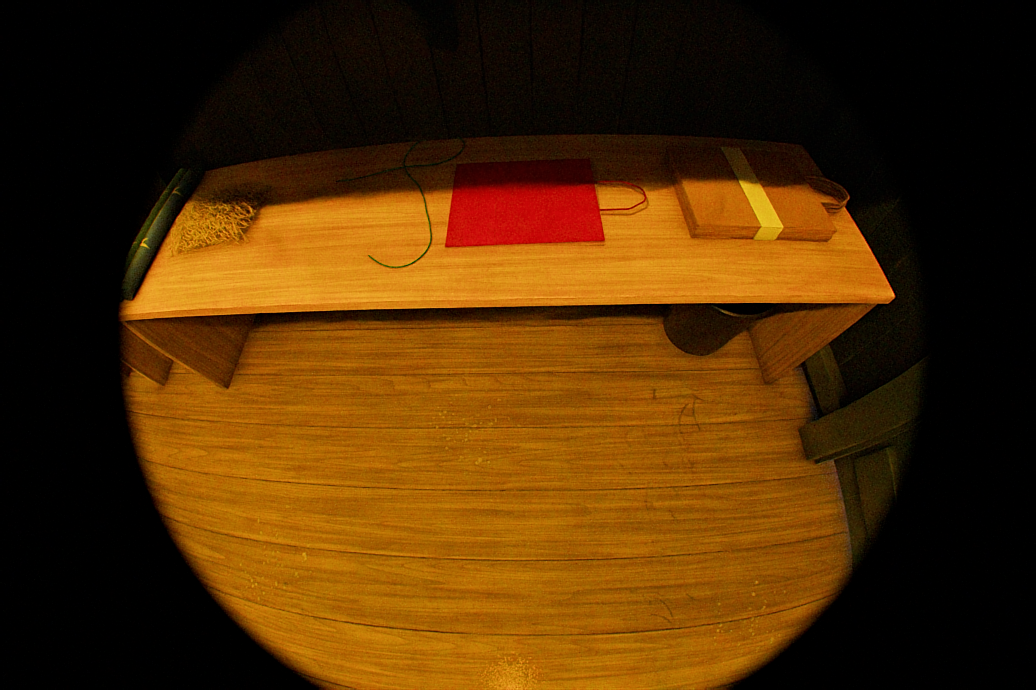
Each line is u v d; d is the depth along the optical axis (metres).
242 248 0.594
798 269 0.526
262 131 0.714
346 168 0.690
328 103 0.675
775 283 0.514
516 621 0.646
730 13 0.517
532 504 0.755
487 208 0.603
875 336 0.637
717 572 0.670
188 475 0.789
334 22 0.537
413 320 0.996
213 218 0.582
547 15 0.551
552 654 0.614
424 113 0.709
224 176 0.718
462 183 0.639
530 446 0.816
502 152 0.690
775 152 0.633
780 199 0.564
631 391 0.872
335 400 0.886
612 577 0.679
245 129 0.702
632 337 0.946
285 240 0.596
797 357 0.741
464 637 0.633
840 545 0.666
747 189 0.575
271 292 0.539
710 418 0.831
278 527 0.736
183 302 0.540
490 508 0.753
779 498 0.732
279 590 0.669
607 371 0.901
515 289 0.523
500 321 0.985
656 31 0.565
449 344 0.955
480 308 1.009
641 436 0.818
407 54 0.603
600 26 0.564
